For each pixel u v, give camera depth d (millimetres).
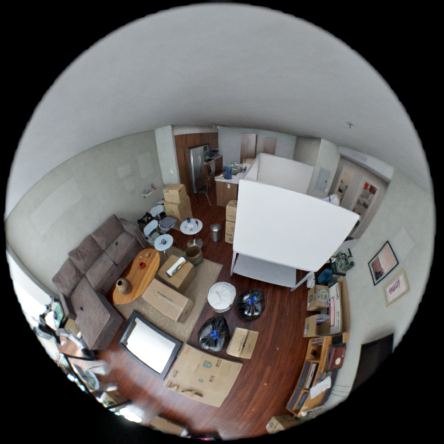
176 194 2526
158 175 3526
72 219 1253
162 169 3502
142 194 3115
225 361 976
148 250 2166
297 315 1495
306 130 1742
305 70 139
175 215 2832
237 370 848
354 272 1093
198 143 4080
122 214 2602
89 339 499
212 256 2595
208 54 156
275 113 1095
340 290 1253
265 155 2379
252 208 1173
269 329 1402
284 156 5400
